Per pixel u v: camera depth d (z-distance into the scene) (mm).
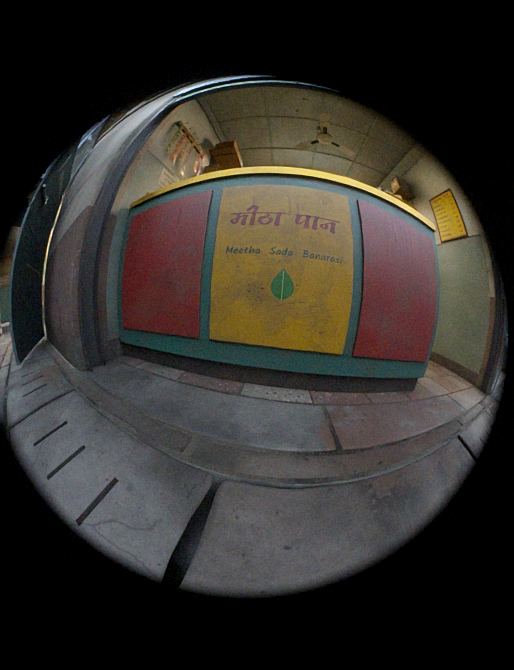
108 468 136
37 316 411
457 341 465
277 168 325
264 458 251
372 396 447
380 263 348
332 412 390
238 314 478
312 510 125
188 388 483
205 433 306
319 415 382
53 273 377
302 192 344
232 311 479
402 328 373
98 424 225
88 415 233
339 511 108
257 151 1198
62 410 187
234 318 483
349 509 104
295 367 489
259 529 101
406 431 231
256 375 543
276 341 474
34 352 333
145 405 355
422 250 273
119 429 243
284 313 451
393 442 219
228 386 525
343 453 242
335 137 547
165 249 473
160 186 582
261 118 497
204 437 298
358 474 175
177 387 478
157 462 199
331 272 396
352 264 375
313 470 211
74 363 414
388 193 267
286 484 190
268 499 158
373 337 408
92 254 374
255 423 355
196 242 449
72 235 277
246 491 174
